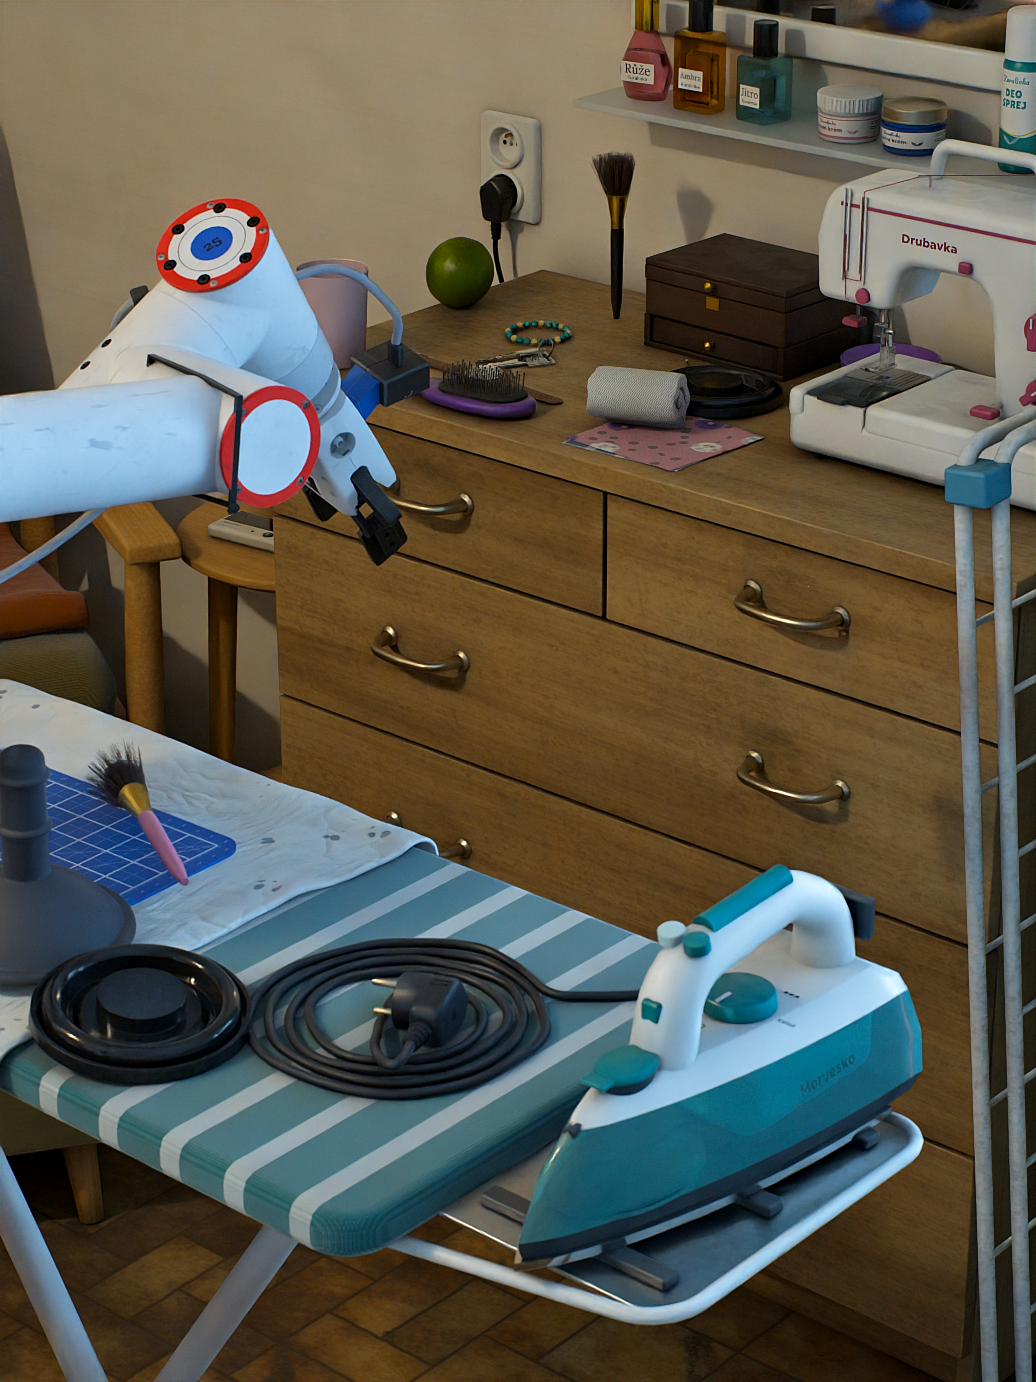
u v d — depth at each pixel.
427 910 1.994
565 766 3.066
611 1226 1.661
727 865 2.965
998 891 2.776
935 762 2.762
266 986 1.895
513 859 3.156
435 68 3.523
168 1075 1.800
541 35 3.407
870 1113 1.774
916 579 2.699
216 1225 3.289
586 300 3.372
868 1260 3.002
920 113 3.015
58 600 3.570
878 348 3.156
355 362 2.290
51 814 2.111
